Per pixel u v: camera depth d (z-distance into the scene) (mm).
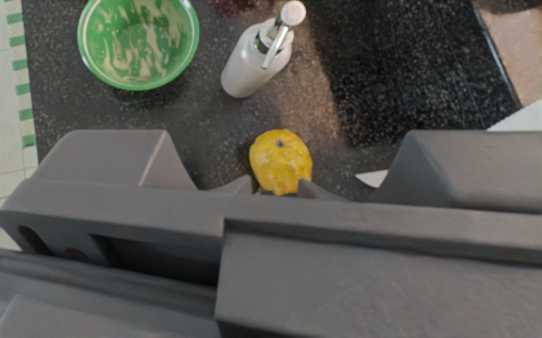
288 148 301
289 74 382
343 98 374
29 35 400
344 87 377
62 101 381
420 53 324
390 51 364
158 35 384
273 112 372
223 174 359
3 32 1380
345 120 369
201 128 370
